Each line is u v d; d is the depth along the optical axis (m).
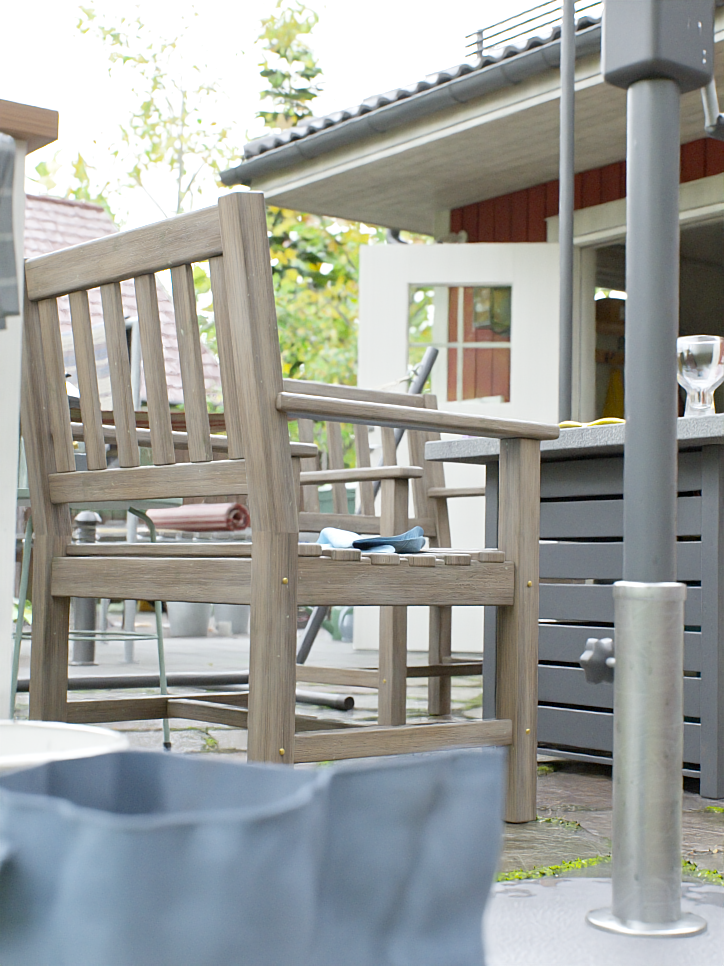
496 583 2.336
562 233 4.570
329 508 11.269
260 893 0.581
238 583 2.111
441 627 4.178
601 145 7.132
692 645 2.697
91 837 0.559
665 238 1.387
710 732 2.645
